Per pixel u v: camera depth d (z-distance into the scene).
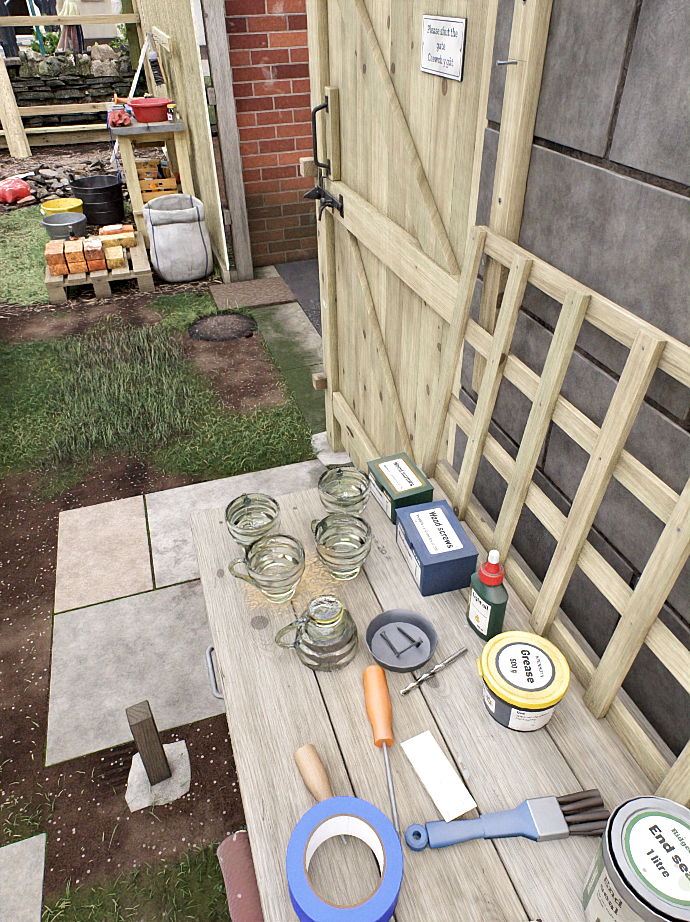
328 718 0.831
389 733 0.791
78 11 7.700
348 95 1.733
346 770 0.788
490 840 0.713
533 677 0.788
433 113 1.298
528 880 0.682
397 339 1.740
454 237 1.313
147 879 1.405
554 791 0.753
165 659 1.847
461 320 1.044
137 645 1.889
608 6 0.716
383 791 0.756
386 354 1.845
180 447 2.679
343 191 1.841
